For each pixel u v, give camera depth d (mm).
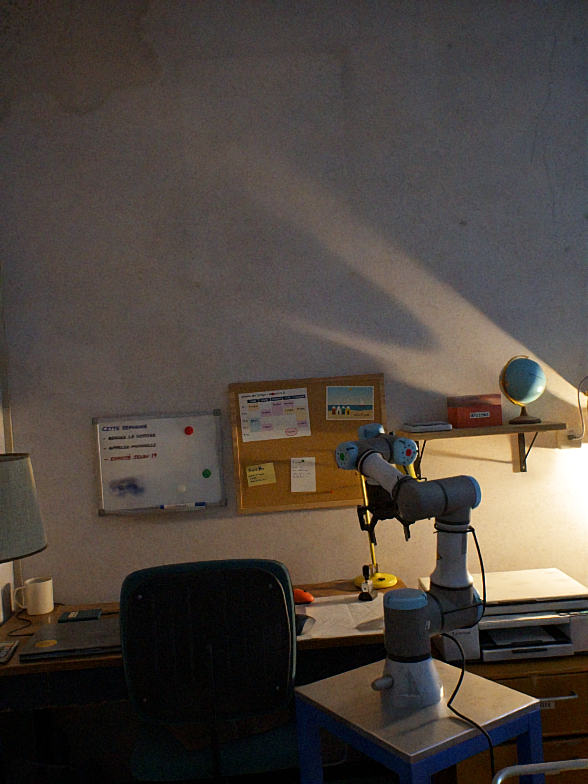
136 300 2247
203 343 2257
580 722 1826
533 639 1897
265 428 2253
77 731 2234
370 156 2286
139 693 1636
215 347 2259
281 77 2272
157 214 2251
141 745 1796
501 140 2307
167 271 2252
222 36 2263
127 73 2248
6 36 2230
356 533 2280
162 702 1636
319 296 2276
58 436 2234
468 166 2301
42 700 1747
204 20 2261
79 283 2239
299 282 2273
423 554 2290
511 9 2310
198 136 2258
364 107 2285
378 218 2286
